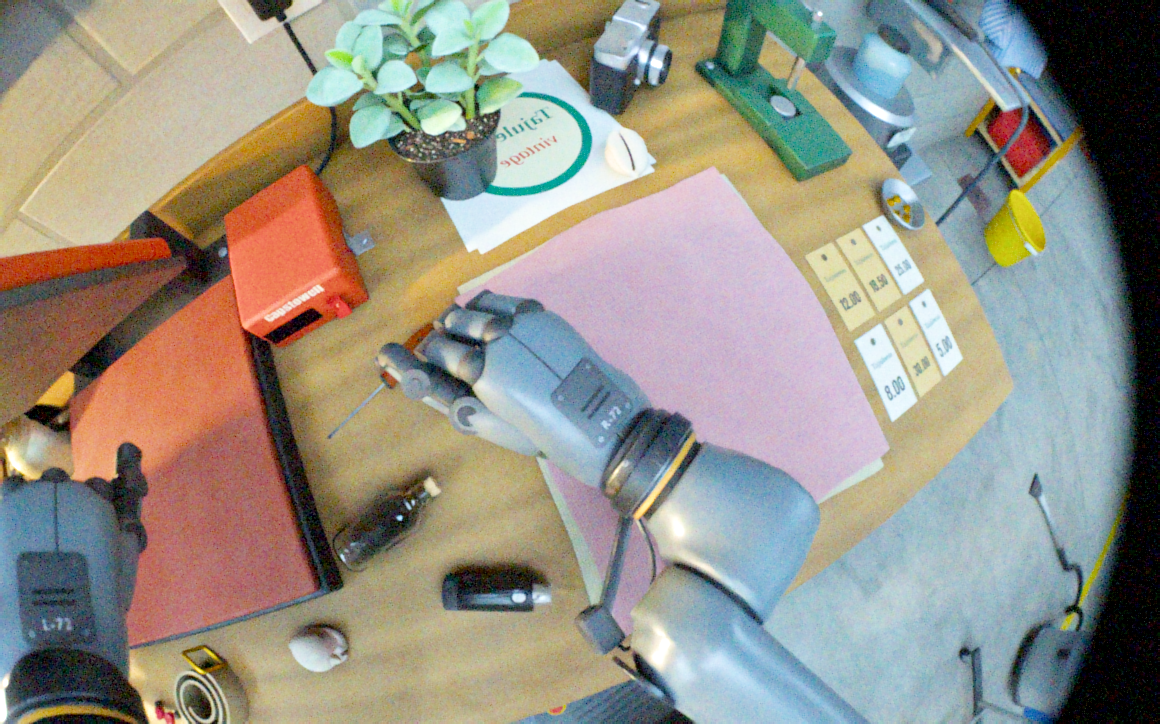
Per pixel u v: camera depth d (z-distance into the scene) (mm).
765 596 175
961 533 848
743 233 369
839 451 310
